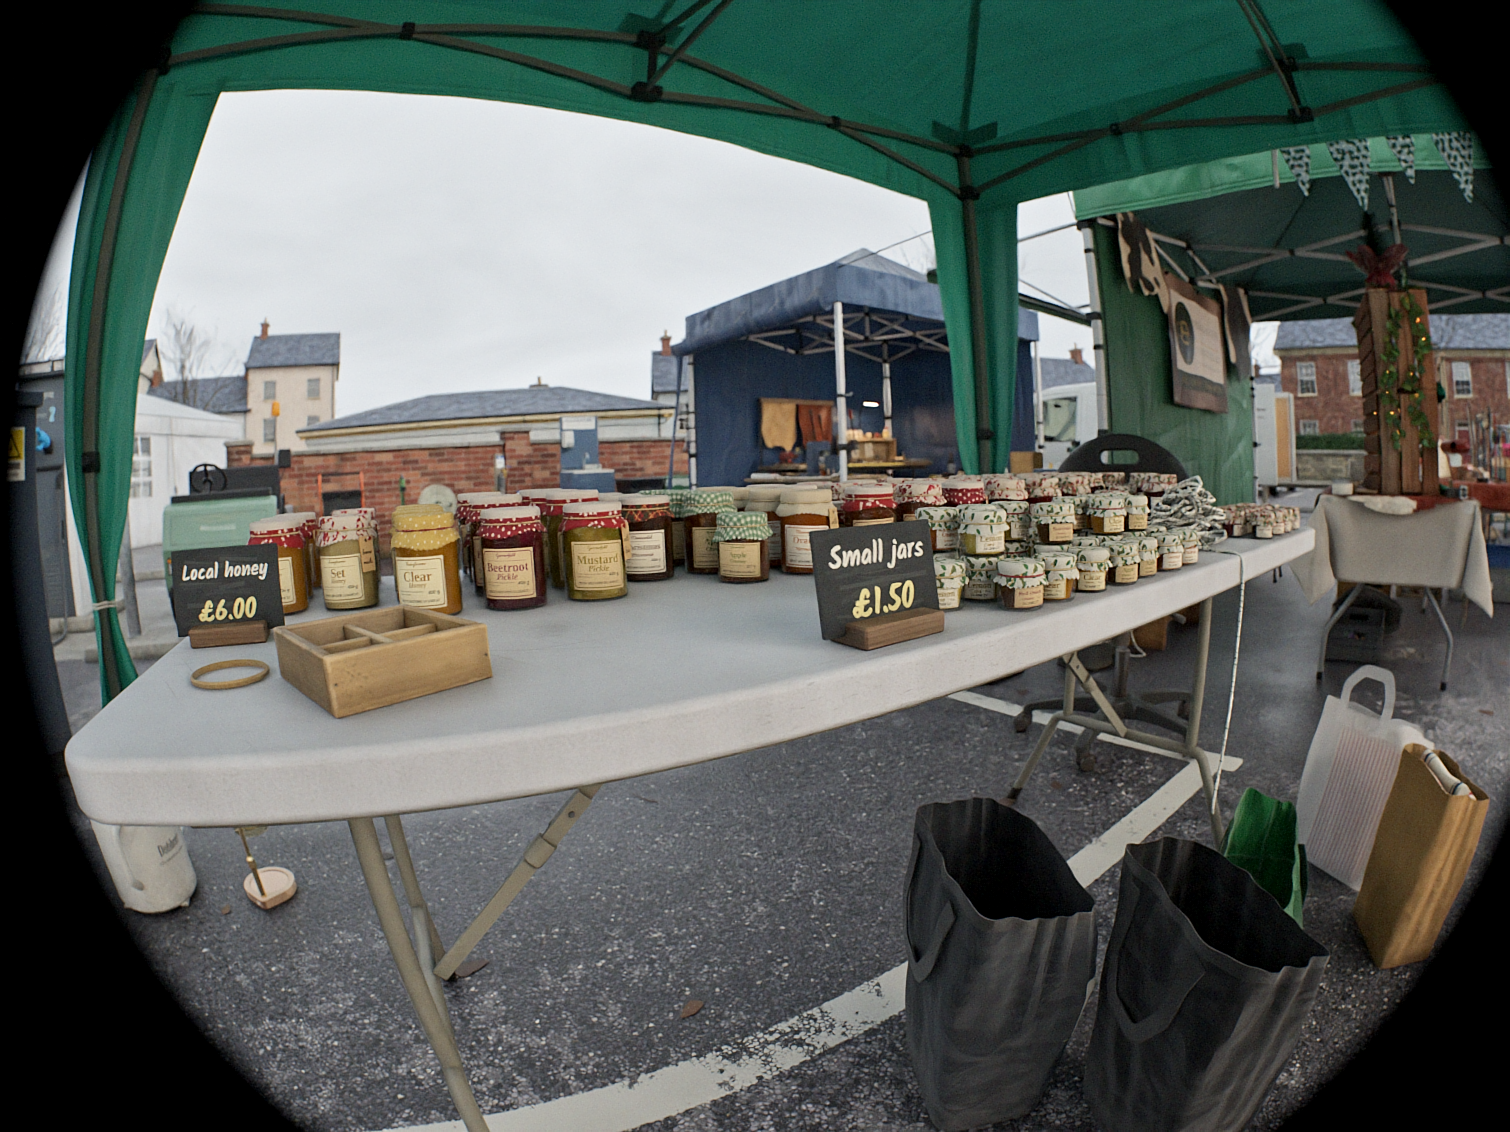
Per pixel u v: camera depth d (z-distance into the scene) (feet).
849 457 22.937
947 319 8.771
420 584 2.133
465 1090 1.546
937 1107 2.148
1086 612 2.126
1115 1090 1.887
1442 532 5.395
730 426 21.428
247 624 1.692
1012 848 2.844
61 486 9.139
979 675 1.858
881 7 5.952
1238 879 2.066
